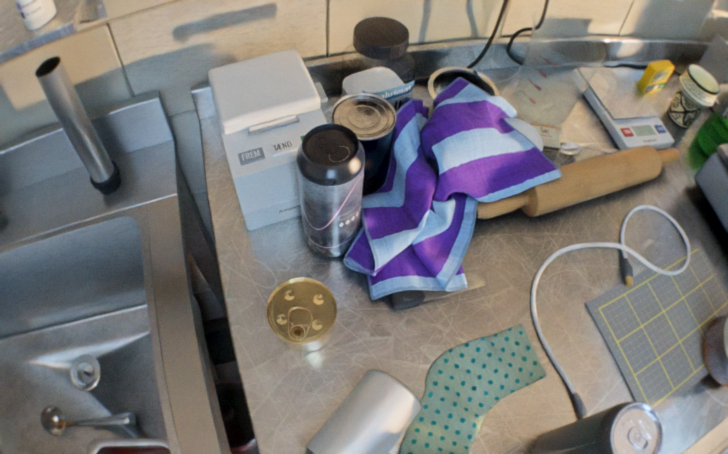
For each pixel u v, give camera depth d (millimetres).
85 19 418
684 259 593
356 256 528
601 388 496
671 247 606
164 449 631
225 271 544
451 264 548
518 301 549
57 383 718
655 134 698
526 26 726
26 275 613
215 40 579
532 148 596
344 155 432
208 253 876
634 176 614
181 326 525
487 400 484
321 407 473
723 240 623
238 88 519
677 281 573
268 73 535
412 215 544
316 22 611
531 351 515
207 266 915
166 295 543
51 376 723
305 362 496
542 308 546
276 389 478
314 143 438
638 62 845
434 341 518
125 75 569
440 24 679
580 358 515
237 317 516
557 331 532
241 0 539
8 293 631
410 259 547
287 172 508
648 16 763
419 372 499
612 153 626
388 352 509
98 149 545
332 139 442
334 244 529
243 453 1055
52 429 658
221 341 1398
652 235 614
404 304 521
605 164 601
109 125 592
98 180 580
